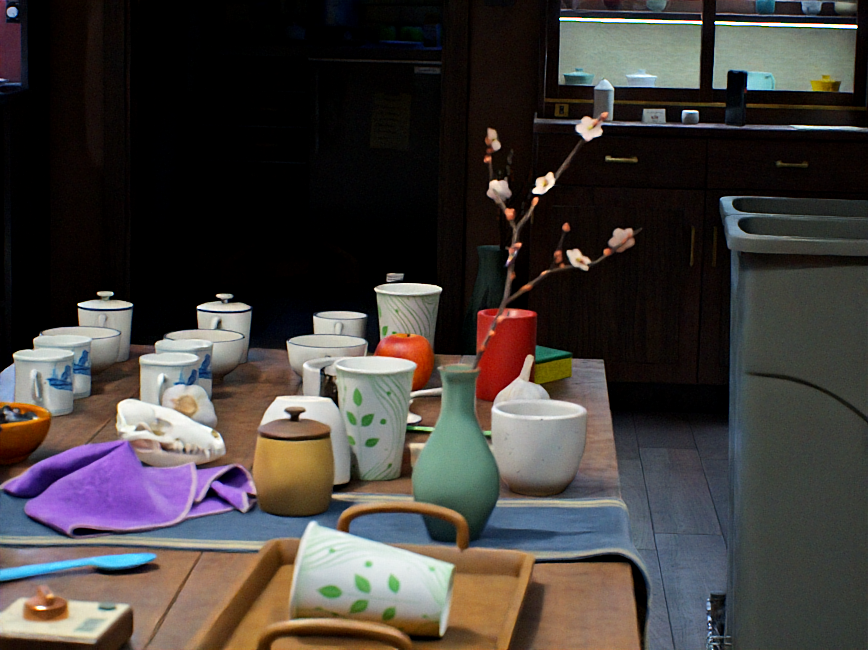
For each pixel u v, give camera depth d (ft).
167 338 8.732
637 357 20.742
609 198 20.528
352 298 27.554
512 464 7.050
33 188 21.387
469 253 22.074
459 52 21.723
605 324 20.705
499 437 7.066
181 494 6.798
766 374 10.392
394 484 7.192
